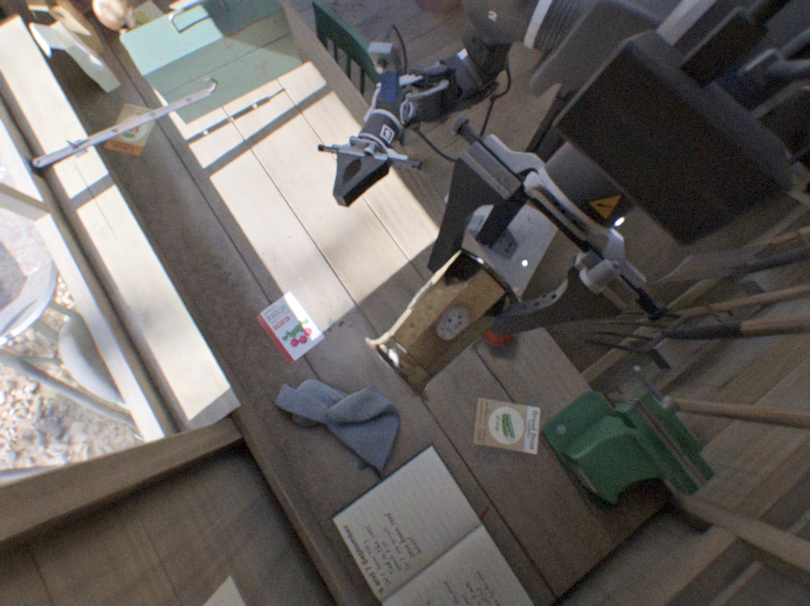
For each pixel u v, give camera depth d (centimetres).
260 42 70.7
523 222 112.2
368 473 61.9
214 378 54.2
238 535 48.6
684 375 102.7
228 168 74.7
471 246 71.4
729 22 10.4
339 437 60.8
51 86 65.5
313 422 63.1
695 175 11.2
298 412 59.8
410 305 29.5
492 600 56.7
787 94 14.4
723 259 118.9
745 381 83.1
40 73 66.1
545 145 61.7
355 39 82.7
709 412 66.6
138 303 56.6
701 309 107.4
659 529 62.4
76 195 60.7
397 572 57.6
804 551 42.1
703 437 75.5
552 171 20.2
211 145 75.9
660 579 50.1
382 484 60.6
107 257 58.3
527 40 45.7
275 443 62.8
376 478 61.7
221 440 51.6
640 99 11.0
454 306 26.8
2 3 76.3
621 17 37.5
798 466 52.0
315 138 76.5
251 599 43.8
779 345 87.0
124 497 36.9
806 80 12.6
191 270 69.7
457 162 23.1
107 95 78.4
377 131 51.7
